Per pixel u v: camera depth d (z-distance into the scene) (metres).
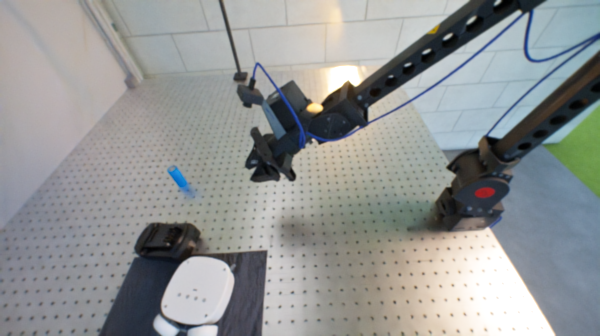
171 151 0.769
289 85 0.407
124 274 0.515
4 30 0.630
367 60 1.333
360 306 0.451
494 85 1.497
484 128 1.774
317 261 0.511
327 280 0.484
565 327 1.122
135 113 0.926
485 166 0.418
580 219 1.481
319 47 1.266
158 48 1.229
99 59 0.923
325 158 0.716
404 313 0.440
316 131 0.415
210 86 1.041
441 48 0.295
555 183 1.669
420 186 0.636
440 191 0.617
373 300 0.456
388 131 0.785
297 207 0.605
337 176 0.667
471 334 0.414
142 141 0.810
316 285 0.479
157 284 0.494
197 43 1.220
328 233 0.553
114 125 0.879
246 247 0.540
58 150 0.752
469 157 0.456
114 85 0.990
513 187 1.663
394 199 0.607
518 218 1.505
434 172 0.660
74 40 0.824
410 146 0.733
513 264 1.321
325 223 0.571
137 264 0.524
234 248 0.539
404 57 0.318
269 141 0.460
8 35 0.638
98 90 0.911
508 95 1.560
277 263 0.512
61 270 0.524
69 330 0.446
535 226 1.464
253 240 0.550
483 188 0.424
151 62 1.281
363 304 0.453
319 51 1.282
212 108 0.925
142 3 1.078
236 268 0.508
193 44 1.222
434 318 0.433
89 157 0.768
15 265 0.536
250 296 0.470
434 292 0.461
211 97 0.980
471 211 0.481
